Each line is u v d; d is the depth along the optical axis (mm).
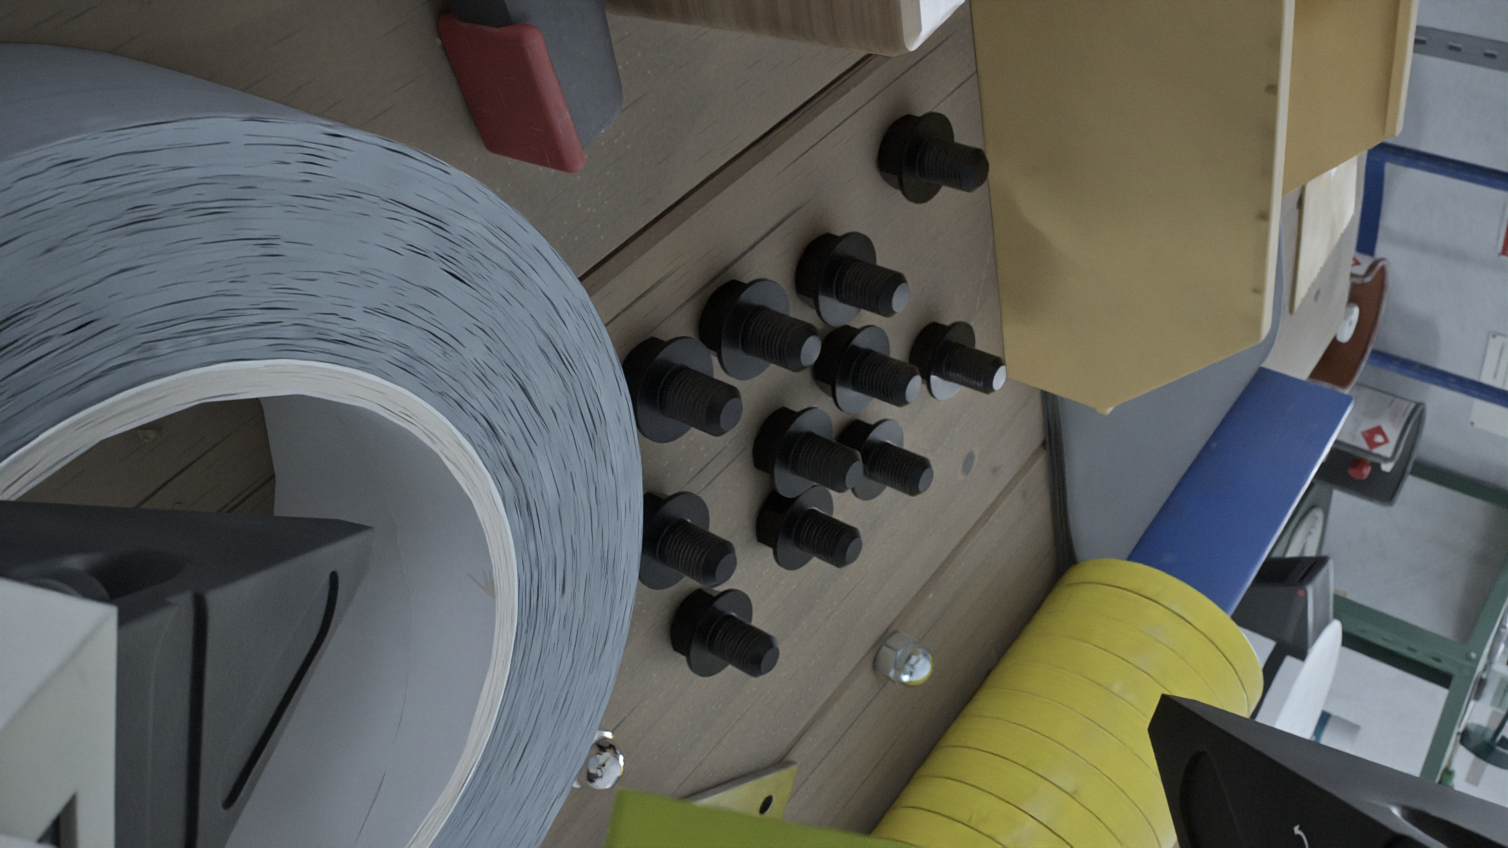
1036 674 408
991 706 407
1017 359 370
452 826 168
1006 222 337
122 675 75
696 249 250
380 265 130
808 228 277
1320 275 635
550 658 173
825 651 345
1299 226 574
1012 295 354
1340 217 624
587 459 166
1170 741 138
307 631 121
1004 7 292
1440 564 2298
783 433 279
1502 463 2079
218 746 97
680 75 231
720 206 251
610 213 228
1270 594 1724
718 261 256
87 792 72
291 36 168
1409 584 2377
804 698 345
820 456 279
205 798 96
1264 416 562
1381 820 97
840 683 363
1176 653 407
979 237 338
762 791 336
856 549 292
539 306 150
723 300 255
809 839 51
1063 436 411
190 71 159
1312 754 122
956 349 324
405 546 170
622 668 275
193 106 114
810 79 260
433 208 134
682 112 234
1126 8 272
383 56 181
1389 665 2475
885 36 172
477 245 140
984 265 345
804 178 270
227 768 103
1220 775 125
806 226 276
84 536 96
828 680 352
